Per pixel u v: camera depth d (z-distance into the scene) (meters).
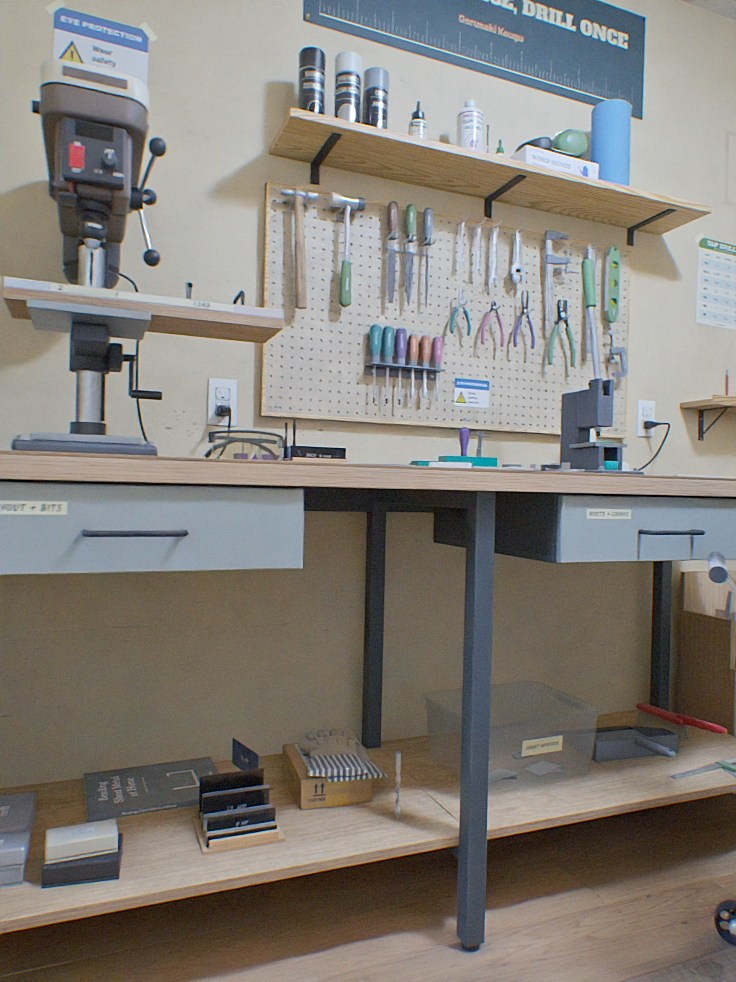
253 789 1.361
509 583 2.000
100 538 1.024
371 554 1.757
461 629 1.943
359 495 1.753
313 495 1.707
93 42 1.569
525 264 1.980
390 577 1.860
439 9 1.894
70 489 1.008
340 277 1.739
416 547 1.888
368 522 1.779
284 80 1.736
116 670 1.603
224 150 1.682
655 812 1.883
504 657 1.997
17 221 1.516
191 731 1.668
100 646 1.590
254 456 1.617
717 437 2.296
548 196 1.925
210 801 1.316
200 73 1.659
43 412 1.540
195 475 1.063
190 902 1.426
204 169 1.665
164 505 1.058
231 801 1.331
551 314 1.972
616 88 2.122
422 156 1.711
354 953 1.282
